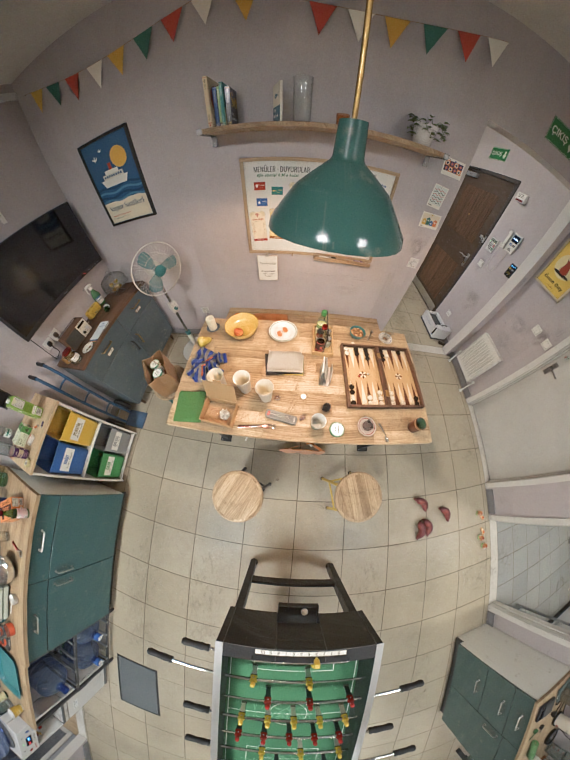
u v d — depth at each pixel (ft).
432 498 4.149
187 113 1.515
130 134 1.582
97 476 3.399
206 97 1.148
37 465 2.162
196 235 3.752
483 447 4.771
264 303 5.670
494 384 4.500
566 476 1.699
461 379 6.087
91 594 1.791
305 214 0.967
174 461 4.736
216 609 2.726
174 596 2.779
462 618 1.974
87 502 2.647
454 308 6.506
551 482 2.032
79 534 2.195
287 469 4.766
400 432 2.899
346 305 5.428
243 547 3.686
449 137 1.397
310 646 1.098
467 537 3.359
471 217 4.635
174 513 3.998
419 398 3.169
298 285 4.983
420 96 1.005
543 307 2.704
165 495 4.223
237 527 3.949
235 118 1.615
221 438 5.137
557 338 2.379
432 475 4.500
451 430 5.186
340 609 2.774
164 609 2.517
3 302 1.570
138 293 4.631
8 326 1.763
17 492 1.462
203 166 2.414
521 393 3.599
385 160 2.106
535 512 2.173
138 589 2.696
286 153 2.256
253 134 1.963
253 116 1.688
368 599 2.862
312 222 0.967
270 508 4.236
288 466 4.807
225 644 1.049
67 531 1.951
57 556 1.522
